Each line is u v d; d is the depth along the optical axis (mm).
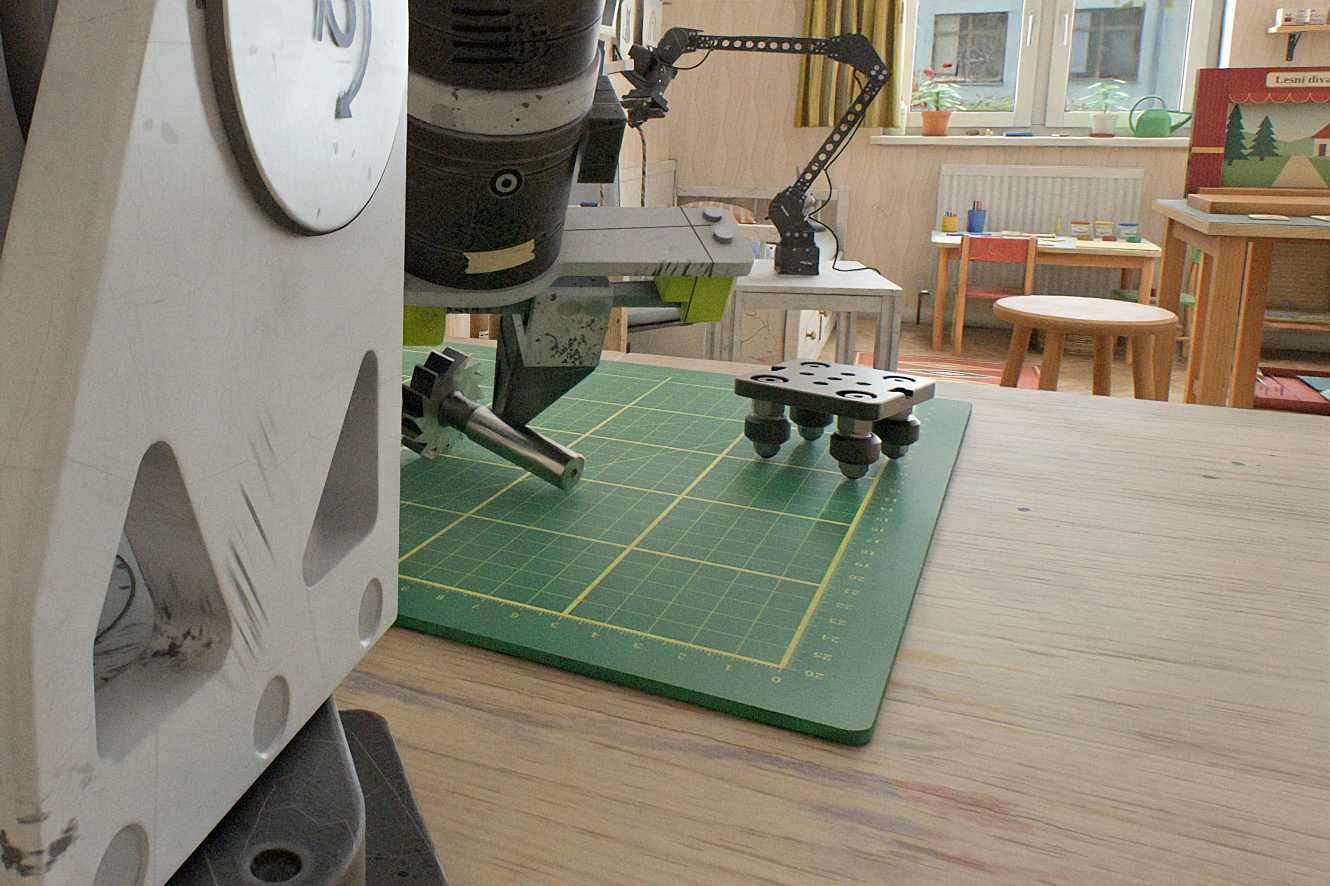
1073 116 5139
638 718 232
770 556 307
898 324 2470
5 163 77
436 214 296
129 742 76
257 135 83
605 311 327
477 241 298
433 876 170
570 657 250
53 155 71
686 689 237
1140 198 4843
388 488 118
